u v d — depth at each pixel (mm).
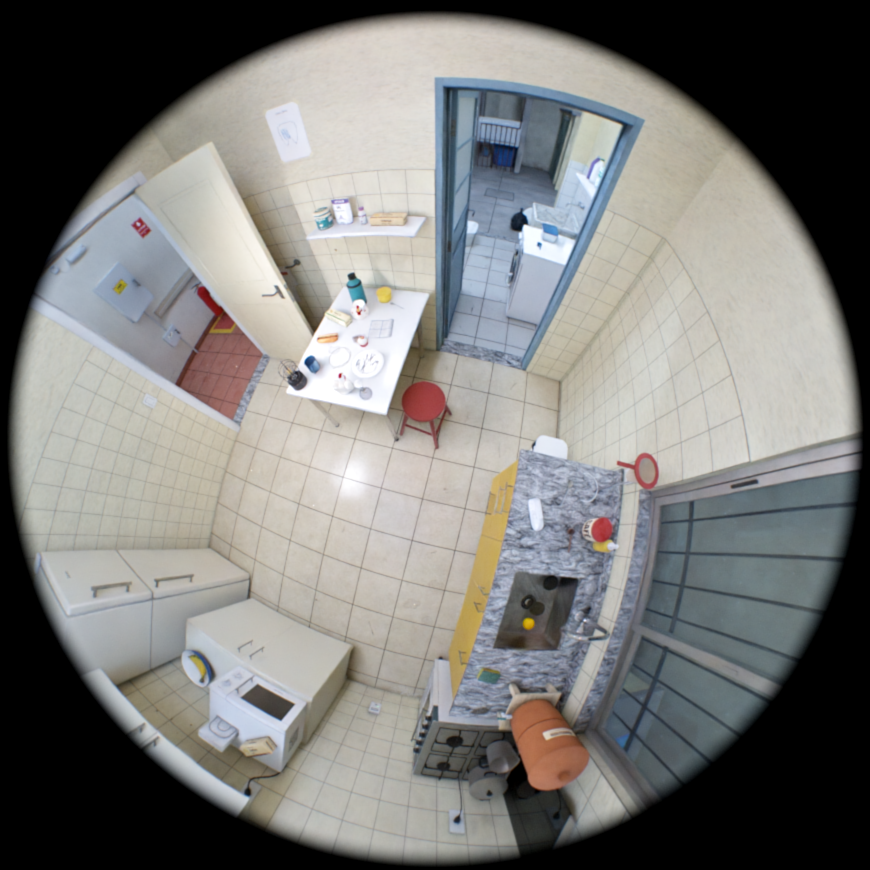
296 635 1392
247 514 1927
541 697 722
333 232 1068
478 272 2741
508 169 4431
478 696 826
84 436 615
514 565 1035
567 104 393
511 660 888
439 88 412
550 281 1895
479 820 396
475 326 2468
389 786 552
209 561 1510
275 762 463
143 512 1073
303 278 1676
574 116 2301
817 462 195
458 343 2402
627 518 955
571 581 1086
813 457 203
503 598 990
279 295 1392
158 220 651
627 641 674
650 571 733
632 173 517
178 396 1338
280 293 1371
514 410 2197
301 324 1707
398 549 1874
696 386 637
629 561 838
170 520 1345
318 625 1659
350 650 1527
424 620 1701
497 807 460
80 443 593
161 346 1906
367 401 1418
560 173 3536
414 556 1858
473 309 2540
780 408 287
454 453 2091
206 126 417
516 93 409
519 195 3701
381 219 1019
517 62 280
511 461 2068
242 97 351
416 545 1884
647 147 390
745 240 310
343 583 1784
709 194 381
